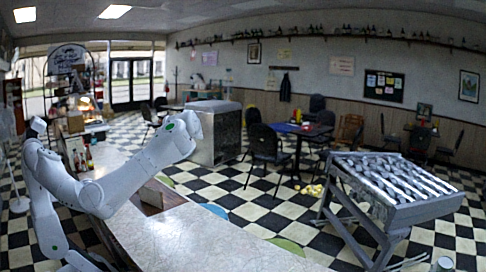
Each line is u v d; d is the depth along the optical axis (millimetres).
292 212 2492
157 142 618
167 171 3445
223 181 3226
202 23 7212
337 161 1923
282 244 1389
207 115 3451
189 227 1047
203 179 3257
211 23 7224
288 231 2151
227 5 5100
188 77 8438
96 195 513
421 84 3745
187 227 1045
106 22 5645
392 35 3925
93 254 1141
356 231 2071
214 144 3550
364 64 4501
